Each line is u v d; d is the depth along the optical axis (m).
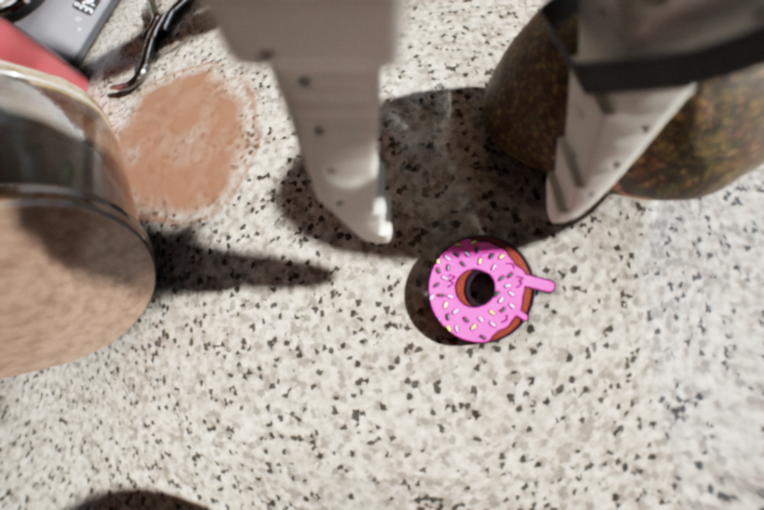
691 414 0.094
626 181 0.087
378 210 0.076
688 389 0.096
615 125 0.050
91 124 0.124
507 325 0.115
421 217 0.138
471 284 0.126
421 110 0.152
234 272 0.148
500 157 0.138
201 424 0.131
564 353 0.112
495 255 0.122
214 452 0.127
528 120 0.099
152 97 0.199
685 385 0.097
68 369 0.155
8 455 0.148
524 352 0.115
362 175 0.065
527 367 0.114
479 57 0.154
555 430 0.105
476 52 0.155
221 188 0.162
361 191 0.069
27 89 0.106
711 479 0.088
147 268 0.131
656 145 0.071
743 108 0.059
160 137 0.184
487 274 0.122
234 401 0.132
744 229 0.106
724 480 0.087
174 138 0.181
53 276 0.100
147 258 0.128
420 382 0.120
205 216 0.160
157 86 0.201
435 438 0.113
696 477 0.089
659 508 0.088
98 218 0.100
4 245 0.081
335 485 0.114
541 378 0.111
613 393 0.103
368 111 0.051
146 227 0.168
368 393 0.123
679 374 0.099
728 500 0.086
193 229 0.160
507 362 0.116
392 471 0.112
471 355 0.119
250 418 0.128
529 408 0.109
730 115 0.060
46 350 0.119
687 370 0.098
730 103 0.059
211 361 0.139
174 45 0.213
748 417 0.090
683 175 0.074
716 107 0.060
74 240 0.098
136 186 0.178
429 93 0.153
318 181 0.067
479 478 0.105
